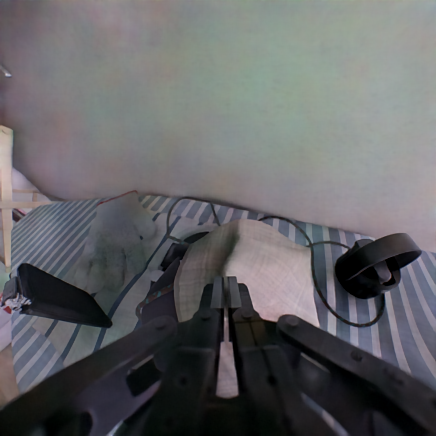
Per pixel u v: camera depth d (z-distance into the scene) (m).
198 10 0.114
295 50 0.120
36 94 0.250
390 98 0.117
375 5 0.089
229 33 0.124
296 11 0.099
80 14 0.141
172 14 0.121
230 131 0.216
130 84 0.196
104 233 0.255
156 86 0.192
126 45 0.152
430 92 0.106
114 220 0.274
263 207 0.316
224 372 0.089
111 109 0.240
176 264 0.138
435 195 0.162
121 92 0.210
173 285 0.115
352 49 0.104
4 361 0.740
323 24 0.099
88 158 0.382
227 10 0.110
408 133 0.131
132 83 0.194
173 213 0.295
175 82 0.182
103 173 0.417
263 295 0.126
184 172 0.313
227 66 0.152
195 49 0.144
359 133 0.156
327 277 0.192
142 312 0.123
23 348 0.148
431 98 0.108
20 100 0.278
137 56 0.162
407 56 0.098
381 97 0.120
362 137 0.158
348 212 0.250
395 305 0.154
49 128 0.327
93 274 0.204
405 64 0.100
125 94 0.211
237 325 0.055
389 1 0.087
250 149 0.229
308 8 0.096
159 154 0.295
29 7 0.155
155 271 0.173
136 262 0.214
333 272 0.195
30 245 0.269
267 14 0.105
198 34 0.131
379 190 0.197
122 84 0.198
